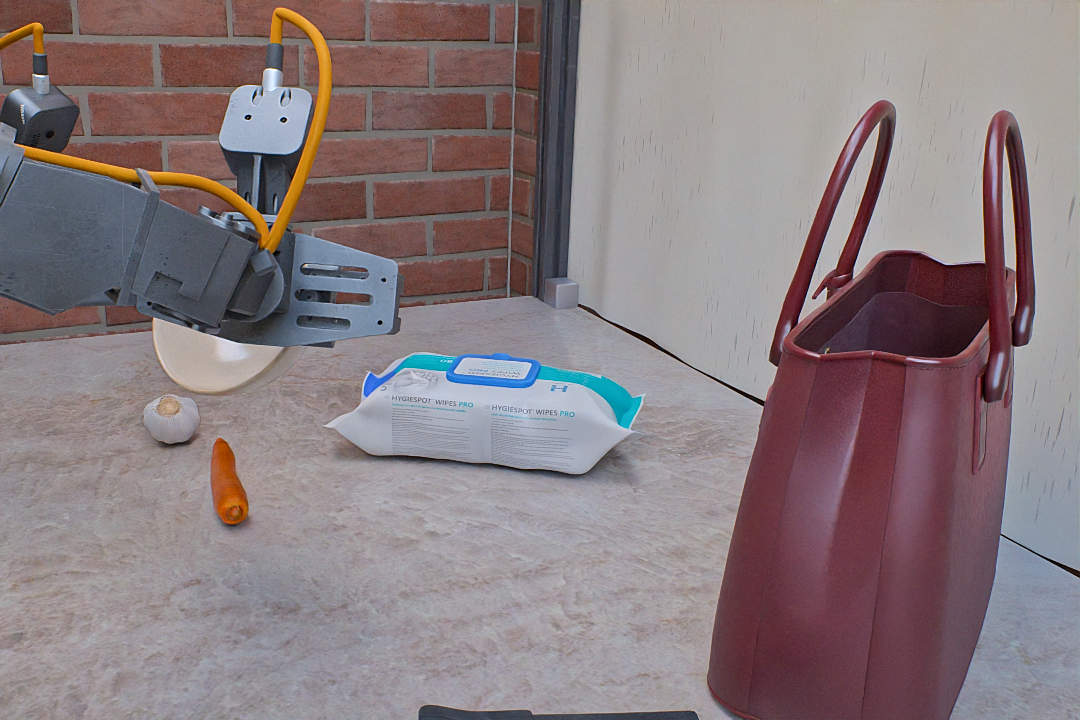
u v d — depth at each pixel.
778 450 0.619
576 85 1.509
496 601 0.794
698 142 1.273
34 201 0.457
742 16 1.170
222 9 1.679
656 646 0.746
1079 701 0.704
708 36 1.233
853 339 0.814
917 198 0.982
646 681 0.707
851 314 0.788
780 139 1.142
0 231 0.453
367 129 1.842
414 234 1.937
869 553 0.598
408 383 1.015
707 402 1.209
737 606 0.646
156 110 1.678
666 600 0.804
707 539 0.898
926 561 0.591
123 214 0.476
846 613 0.606
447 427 0.998
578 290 1.579
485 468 1.017
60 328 1.713
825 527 0.615
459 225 1.972
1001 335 0.625
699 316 1.302
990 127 0.626
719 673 0.670
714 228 1.257
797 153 1.122
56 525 0.880
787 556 0.621
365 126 1.839
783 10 1.114
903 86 0.983
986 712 0.689
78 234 0.468
